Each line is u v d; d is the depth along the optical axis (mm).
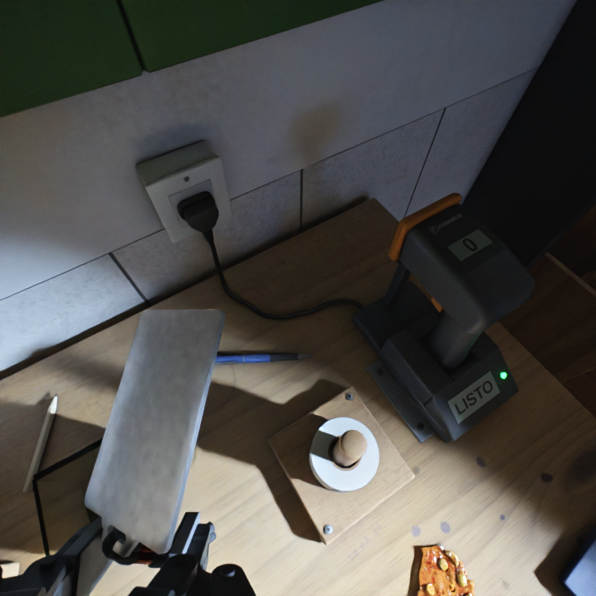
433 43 411
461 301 279
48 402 404
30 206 303
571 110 557
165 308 464
